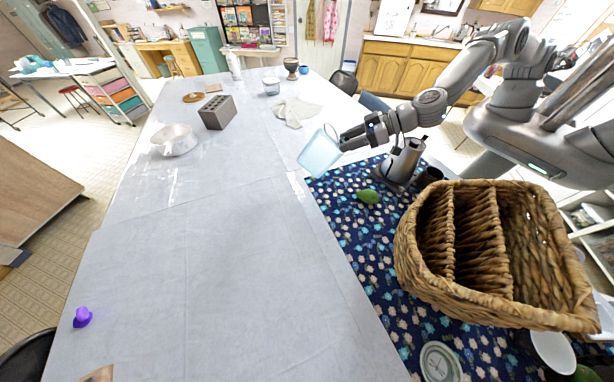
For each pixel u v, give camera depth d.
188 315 0.390
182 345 0.353
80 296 0.401
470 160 1.889
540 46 0.390
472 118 0.603
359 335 0.371
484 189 0.430
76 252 1.144
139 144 0.841
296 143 0.850
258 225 0.552
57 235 1.222
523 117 0.520
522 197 0.379
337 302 0.415
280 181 0.680
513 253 0.340
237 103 1.153
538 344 0.336
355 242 0.516
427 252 0.433
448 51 2.226
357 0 2.404
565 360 0.290
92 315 0.376
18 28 3.658
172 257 0.479
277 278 0.450
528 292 0.284
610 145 0.385
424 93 0.344
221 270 0.460
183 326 0.376
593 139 0.409
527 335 0.316
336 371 0.332
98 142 2.060
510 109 0.527
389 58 2.469
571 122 0.589
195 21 3.043
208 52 3.089
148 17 3.106
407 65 2.484
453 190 0.461
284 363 0.340
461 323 0.381
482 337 0.361
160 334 0.363
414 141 0.548
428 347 0.345
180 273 0.452
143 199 0.613
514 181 0.381
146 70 3.502
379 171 0.688
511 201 0.407
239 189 0.649
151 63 3.483
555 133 0.496
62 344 0.335
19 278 1.001
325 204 0.608
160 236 0.520
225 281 0.442
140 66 3.449
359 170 0.725
